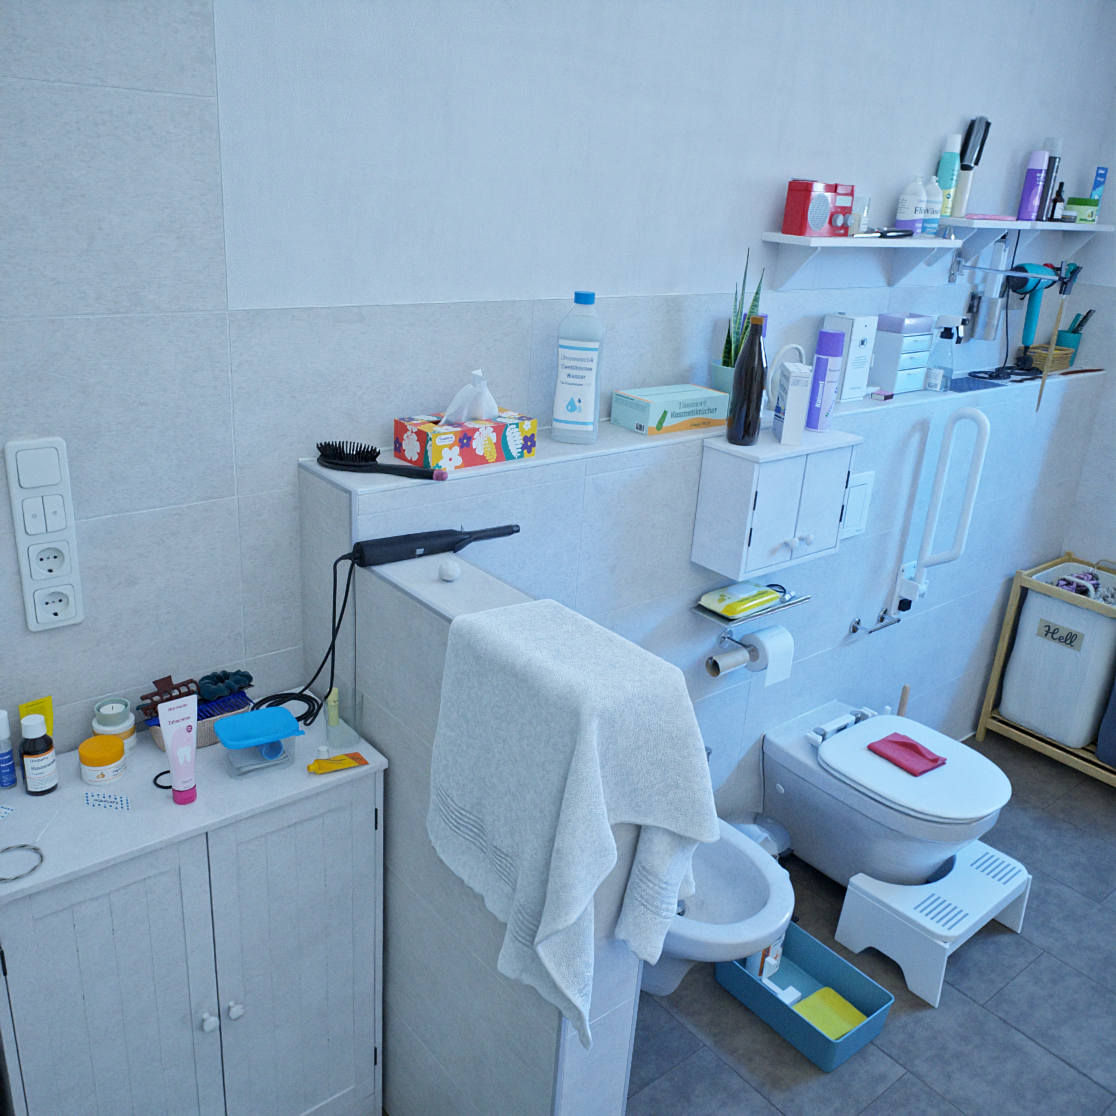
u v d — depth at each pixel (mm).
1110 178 3158
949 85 2573
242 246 1564
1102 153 3163
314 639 1808
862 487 2517
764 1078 2090
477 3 1685
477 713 1411
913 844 2331
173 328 1527
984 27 2590
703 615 2215
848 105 2353
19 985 1373
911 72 2461
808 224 2237
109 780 1544
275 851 1585
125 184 1422
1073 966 2455
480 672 1386
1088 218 3044
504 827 1413
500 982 1526
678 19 1961
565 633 1413
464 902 1567
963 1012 2294
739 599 2207
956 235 2686
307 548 1762
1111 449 3291
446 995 1672
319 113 1575
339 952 1741
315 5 1520
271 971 1658
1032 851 2877
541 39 1783
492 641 1372
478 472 1748
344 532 1643
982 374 3028
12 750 1509
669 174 2071
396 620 1572
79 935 1412
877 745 2476
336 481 1639
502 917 1451
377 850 1716
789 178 2303
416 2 1618
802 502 2152
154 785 1551
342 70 1577
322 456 1713
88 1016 1463
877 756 2457
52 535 1500
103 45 1352
